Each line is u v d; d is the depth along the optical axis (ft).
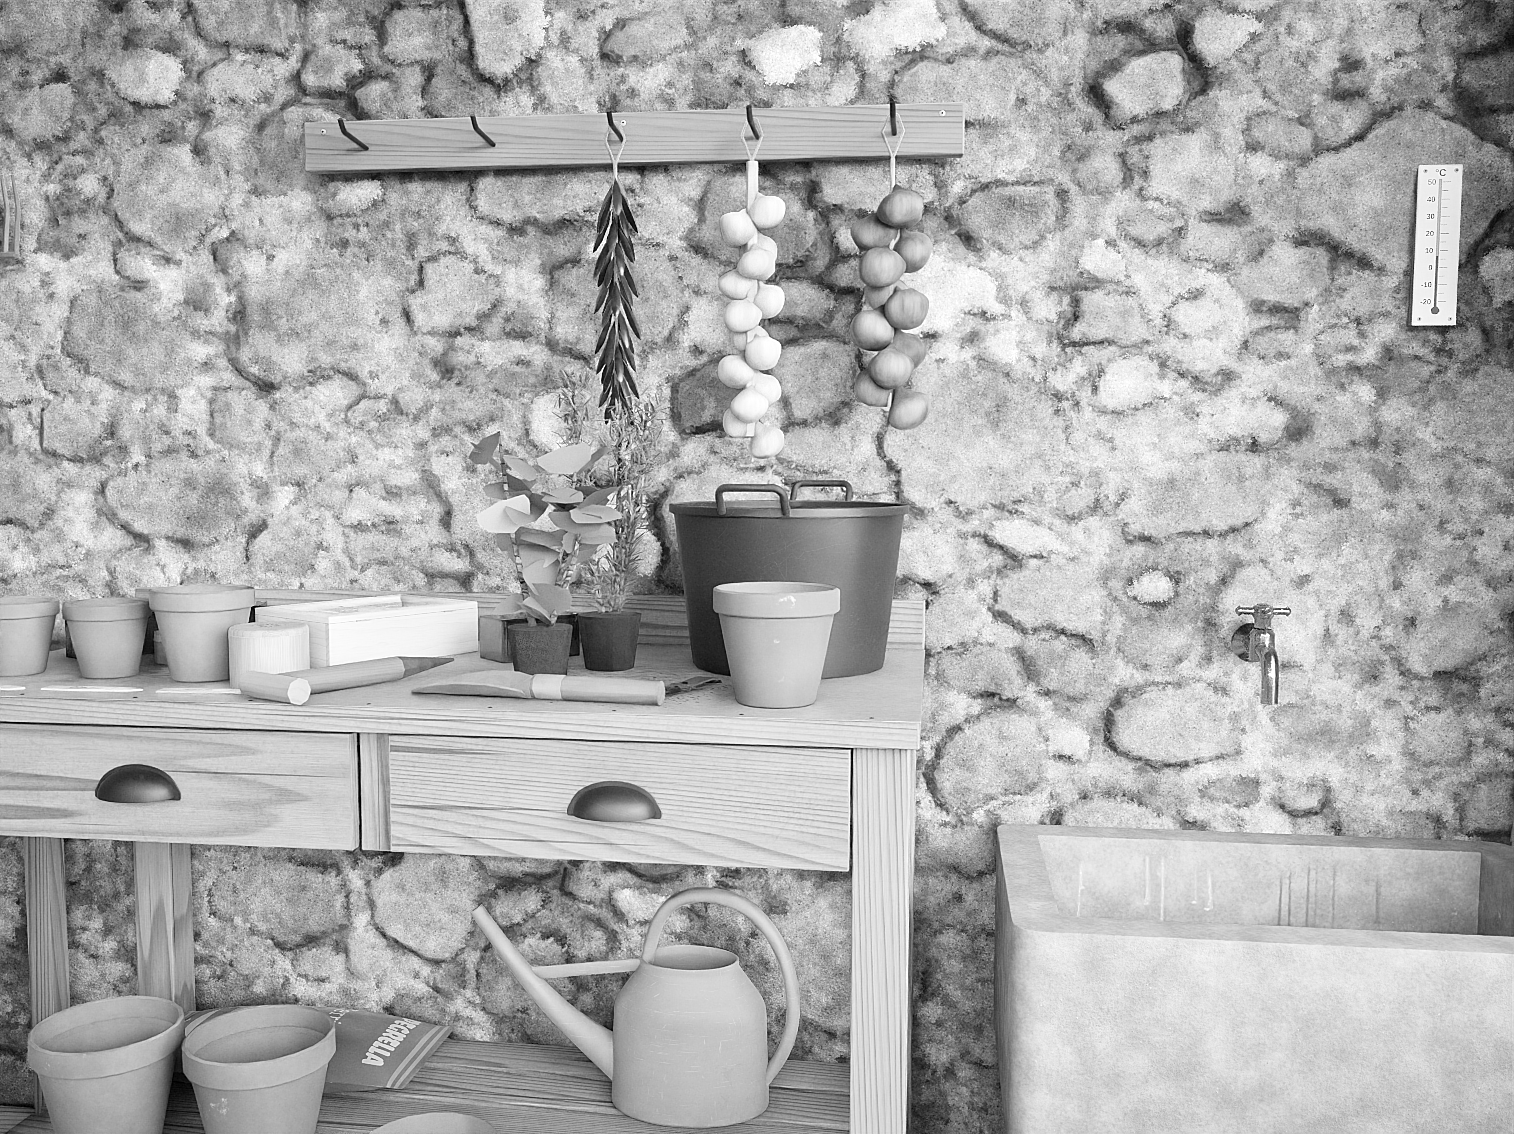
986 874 6.440
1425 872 5.936
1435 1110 4.757
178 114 6.702
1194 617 6.217
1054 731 6.344
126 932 7.073
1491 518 6.020
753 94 6.298
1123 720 6.247
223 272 6.722
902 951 4.695
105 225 6.777
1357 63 5.956
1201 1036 4.844
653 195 6.398
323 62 6.537
